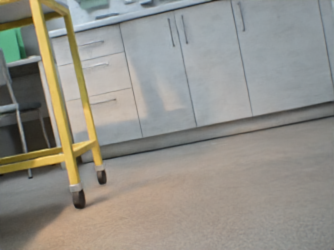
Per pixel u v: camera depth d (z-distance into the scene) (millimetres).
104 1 2687
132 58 2253
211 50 2203
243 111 2214
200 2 2165
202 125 2245
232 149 1824
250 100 2205
